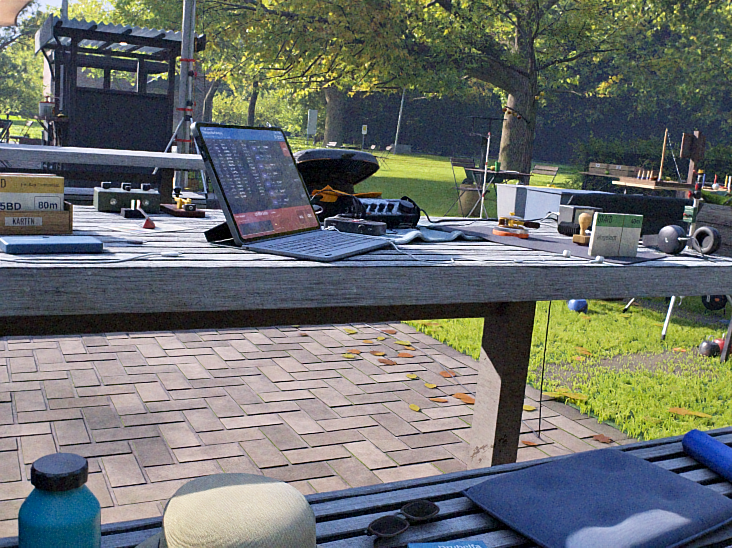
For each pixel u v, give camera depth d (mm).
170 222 1570
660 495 1103
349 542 971
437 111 47363
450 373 3283
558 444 2584
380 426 2620
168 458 2216
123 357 3130
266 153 1468
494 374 1881
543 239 1809
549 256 1533
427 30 22872
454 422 2704
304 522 799
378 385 3053
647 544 960
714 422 2895
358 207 1675
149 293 1078
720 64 35348
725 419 2927
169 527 782
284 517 799
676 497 1103
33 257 1062
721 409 3001
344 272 1215
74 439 2282
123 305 1064
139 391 2744
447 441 2528
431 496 1123
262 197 1398
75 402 2585
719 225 5617
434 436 2562
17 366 2894
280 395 2838
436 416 2755
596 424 2801
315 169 1792
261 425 2531
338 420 2635
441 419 2724
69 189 5430
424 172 26313
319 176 1788
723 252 5588
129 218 1583
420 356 3519
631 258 1591
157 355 3193
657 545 968
